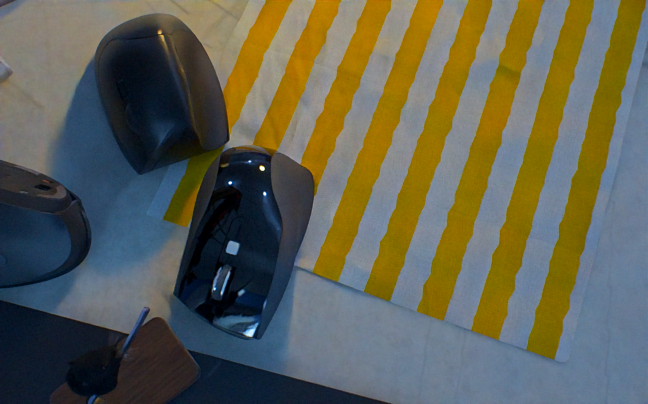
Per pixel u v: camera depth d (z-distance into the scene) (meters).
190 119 0.435
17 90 0.494
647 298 0.439
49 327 0.432
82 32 0.510
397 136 0.477
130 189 0.467
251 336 0.415
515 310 0.436
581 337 0.431
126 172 0.472
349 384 0.422
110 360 0.352
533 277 0.443
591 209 0.459
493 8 0.512
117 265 0.449
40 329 0.432
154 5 0.518
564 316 0.435
